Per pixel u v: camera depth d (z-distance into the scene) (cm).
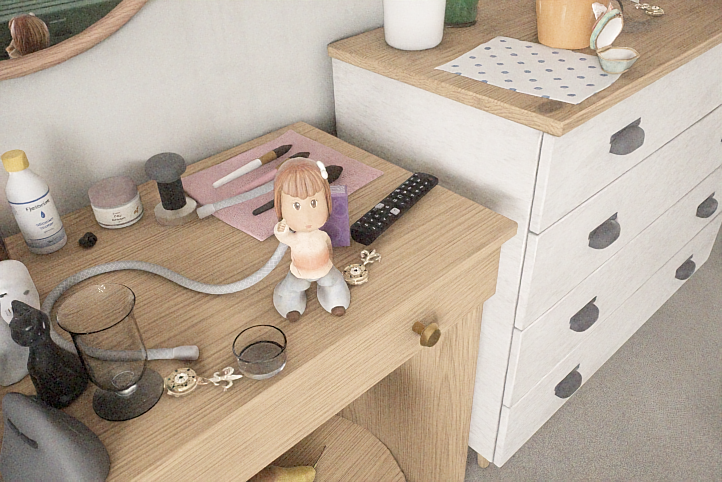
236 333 68.2
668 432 145.6
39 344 56.9
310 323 69.1
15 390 62.5
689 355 164.9
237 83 102.9
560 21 99.9
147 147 96.4
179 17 91.3
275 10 102.1
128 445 56.7
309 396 69.4
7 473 53.5
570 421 149.0
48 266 79.2
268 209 87.0
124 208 84.4
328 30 111.4
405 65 99.8
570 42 101.9
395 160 110.5
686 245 157.5
